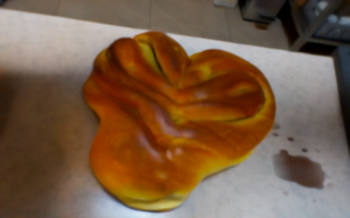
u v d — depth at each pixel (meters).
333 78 0.268
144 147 0.133
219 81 0.161
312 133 0.219
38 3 1.476
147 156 0.132
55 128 0.172
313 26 1.466
